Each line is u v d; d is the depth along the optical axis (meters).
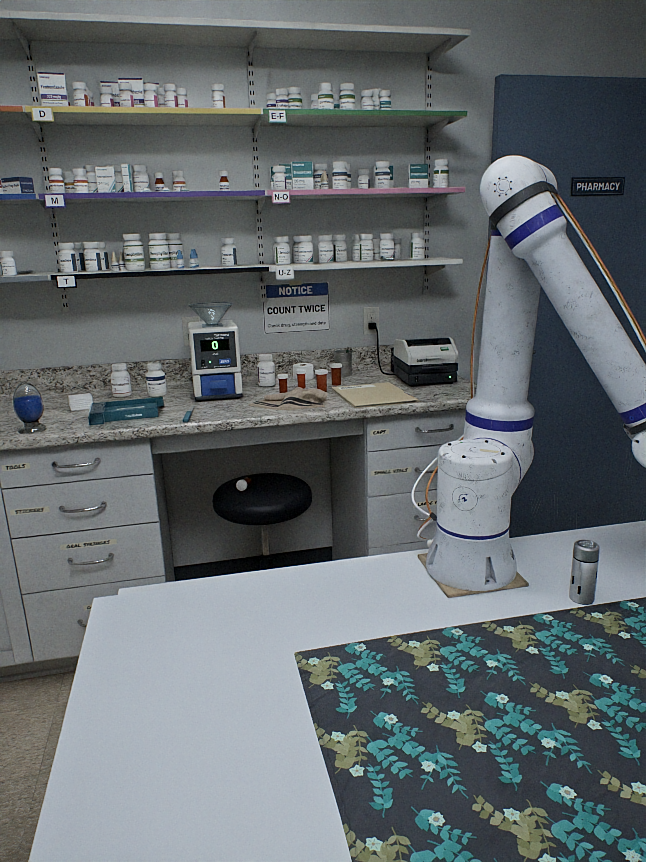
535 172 1.213
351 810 0.863
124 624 1.301
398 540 2.359
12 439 1.927
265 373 2.484
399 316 2.752
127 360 2.553
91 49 2.234
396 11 2.416
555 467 2.929
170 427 2.020
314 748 0.971
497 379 1.448
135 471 2.069
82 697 1.095
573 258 1.213
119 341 2.526
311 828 0.839
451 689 1.086
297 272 2.604
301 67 2.397
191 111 2.132
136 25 2.054
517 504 2.939
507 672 1.124
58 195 2.112
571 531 1.650
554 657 1.159
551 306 2.700
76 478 2.033
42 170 2.290
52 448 1.991
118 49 2.252
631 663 1.137
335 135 2.490
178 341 2.576
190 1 2.260
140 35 2.155
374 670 1.139
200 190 2.438
